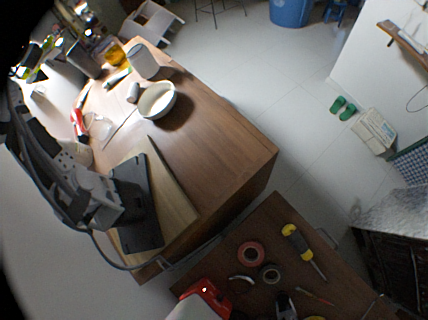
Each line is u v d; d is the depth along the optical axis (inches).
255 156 12.57
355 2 64.41
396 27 16.29
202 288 11.71
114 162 12.73
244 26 59.88
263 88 52.93
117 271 9.87
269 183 47.94
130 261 10.71
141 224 10.84
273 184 47.88
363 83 40.66
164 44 59.65
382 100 39.29
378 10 16.74
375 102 42.32
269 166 15.55
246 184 13.36
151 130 13.11
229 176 12.37
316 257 14.31
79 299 4.33
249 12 62.78
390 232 25.68
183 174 12.44
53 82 8.90
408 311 21.53
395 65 26.44
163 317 10.03
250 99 52.24
